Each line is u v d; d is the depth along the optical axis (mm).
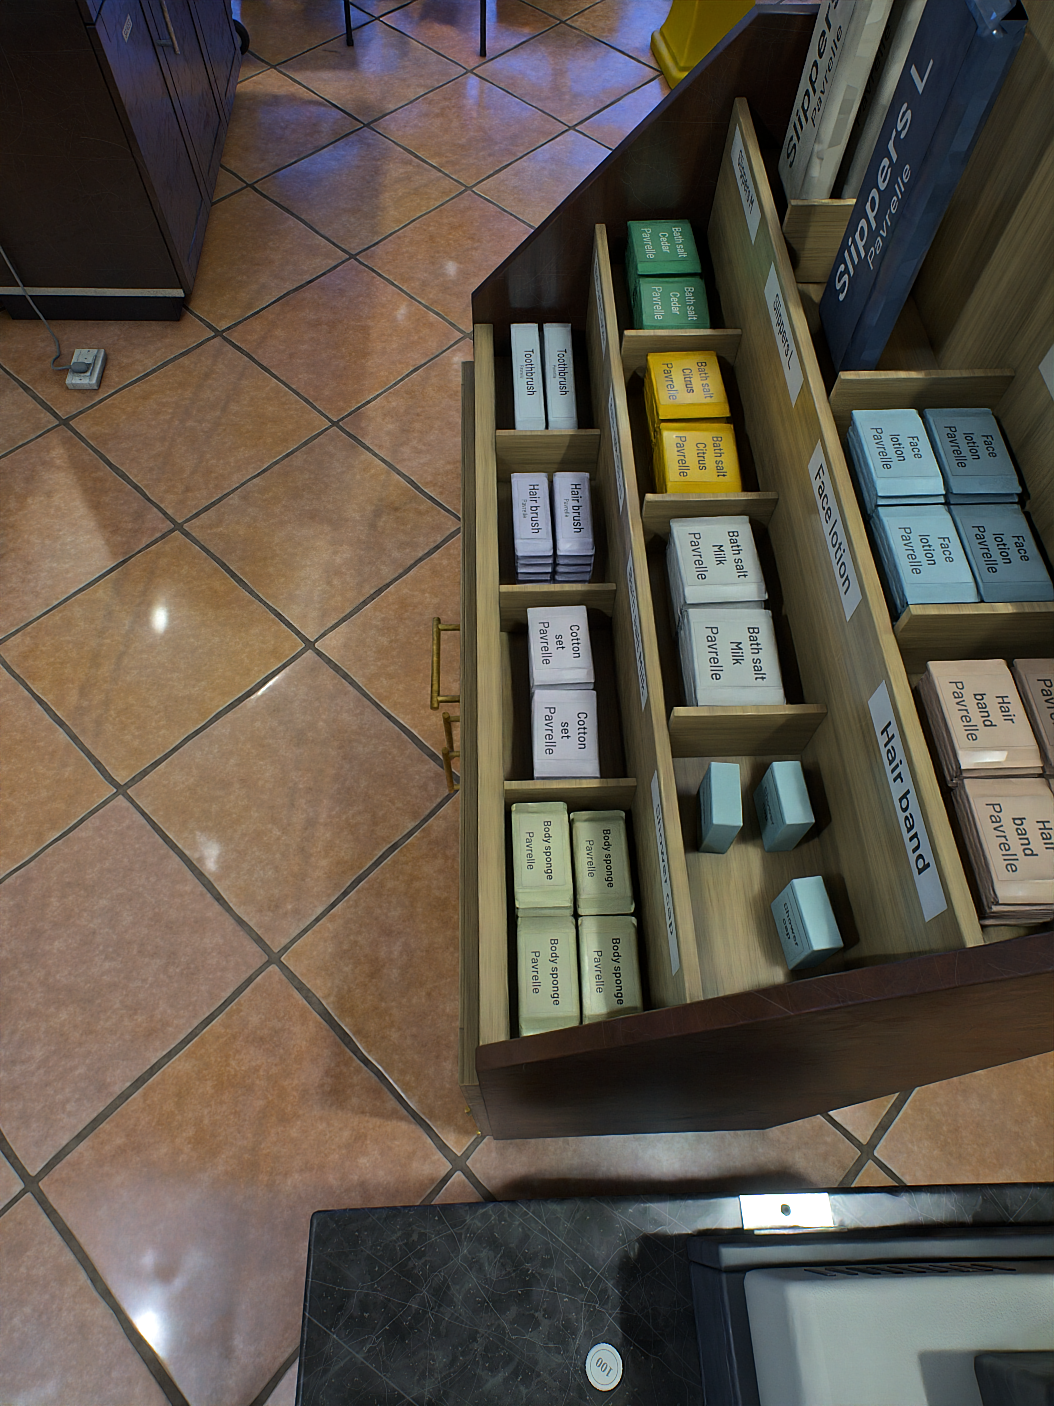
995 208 701
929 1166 1390
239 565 1929
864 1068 728
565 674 854
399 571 1933
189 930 1539
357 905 1566
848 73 745
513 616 924
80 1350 1254
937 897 514
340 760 1705
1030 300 657
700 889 682
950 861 509
